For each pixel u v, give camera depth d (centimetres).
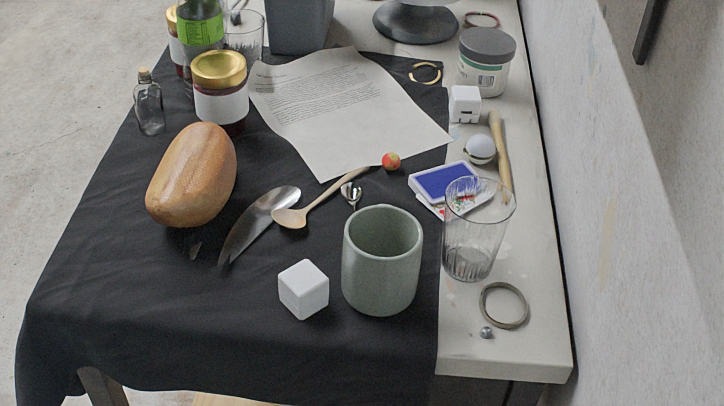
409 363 74.4
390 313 76.3
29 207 208.6
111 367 80.0
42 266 191.5
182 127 99.5
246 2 129.5
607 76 74.5
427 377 75.4
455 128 103.5
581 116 84.4
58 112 244.9
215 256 82.6
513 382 79.0
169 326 74.8
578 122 85.7
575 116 87.4
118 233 84.5
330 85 109.8
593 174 77.2
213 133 85.4
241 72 93.0
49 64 268.1
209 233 84.8
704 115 48.9
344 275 75.6
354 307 76.9
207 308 76.7
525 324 77.6
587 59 83.4
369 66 112.5
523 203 92.3
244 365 77.0
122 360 78.1
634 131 64.4
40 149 229.2
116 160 94.2
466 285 81.4
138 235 84.4
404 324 76.7
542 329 77.1
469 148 96.1
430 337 75.4
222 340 74.8
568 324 81.3
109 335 75.7
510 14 131.2
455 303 79.4
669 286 52.7
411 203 90.2
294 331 75.0
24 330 75.8
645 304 57.4
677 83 54.5
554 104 100.1
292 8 108.4
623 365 61.0
